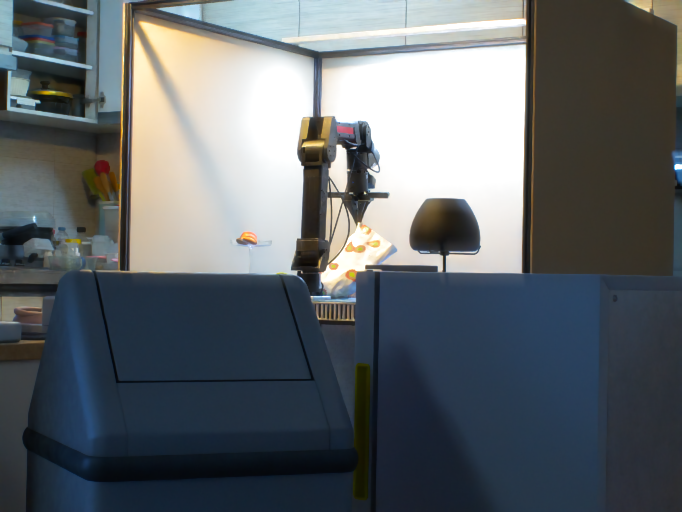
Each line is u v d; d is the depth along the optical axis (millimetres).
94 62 5885
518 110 4416
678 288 2022
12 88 5572
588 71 3605
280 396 1879
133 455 1764
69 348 1855
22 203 5951
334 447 1873
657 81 4027
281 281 2019
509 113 4431
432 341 2108
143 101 4043
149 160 4068
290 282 2023
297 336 1959
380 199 4660
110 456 1753
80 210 6245
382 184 4657
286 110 4646
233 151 4405
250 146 4479
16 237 5549
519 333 1993
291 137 4671
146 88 4054
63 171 6154
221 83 4350
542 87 3370
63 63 5746
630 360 1945
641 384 1962
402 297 2152
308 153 3722
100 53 5864
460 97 4519
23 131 5952
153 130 4081
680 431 2027
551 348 1953
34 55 5609
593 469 1899
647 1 4709
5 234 5280
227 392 1855
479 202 4477
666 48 4087
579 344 1920
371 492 2192
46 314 2397
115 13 5827
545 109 3386
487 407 2031
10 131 5890
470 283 2058
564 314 1939
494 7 4995
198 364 1871
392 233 4634
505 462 2005
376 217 4666
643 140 3938
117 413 1777
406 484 2138
